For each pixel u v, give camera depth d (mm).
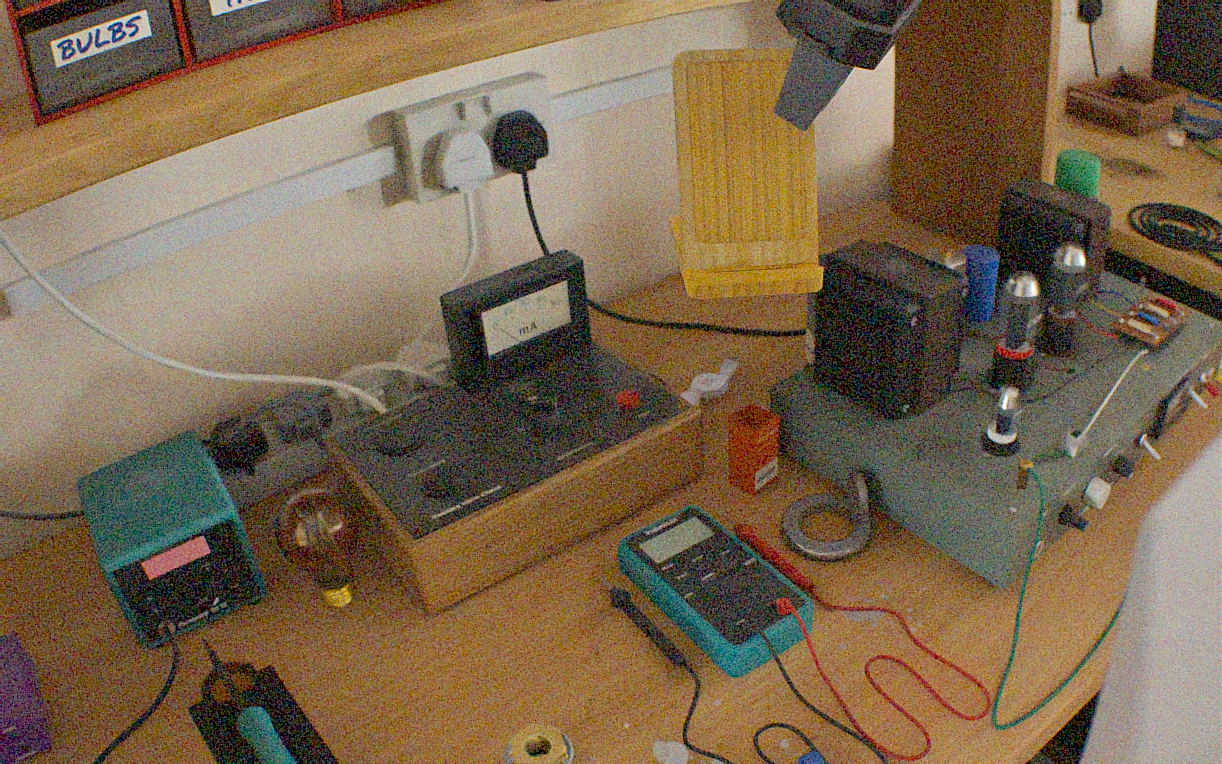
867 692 591
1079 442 652
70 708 626
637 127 1010
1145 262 966
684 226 522
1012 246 850
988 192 1045
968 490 640
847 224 1170
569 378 801
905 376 690
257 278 846
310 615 698
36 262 719
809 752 544
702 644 634
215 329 842
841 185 1227
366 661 656
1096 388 722
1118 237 986
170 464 711
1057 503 631
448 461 722
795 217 523
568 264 791
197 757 589
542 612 684
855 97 1174
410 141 838
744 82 499
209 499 670
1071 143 1211
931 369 699
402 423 762
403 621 687
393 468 721
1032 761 1175
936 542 674
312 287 881
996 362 732
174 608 662
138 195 749
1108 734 105
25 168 416
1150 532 98
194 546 651
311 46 535
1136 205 1030
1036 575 654
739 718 588
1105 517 693
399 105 852
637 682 622
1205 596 80
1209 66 1371
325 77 487
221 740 591
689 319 1008
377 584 722
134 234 755
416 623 684
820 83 476
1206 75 1384
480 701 620
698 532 699
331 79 489
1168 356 748
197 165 769
